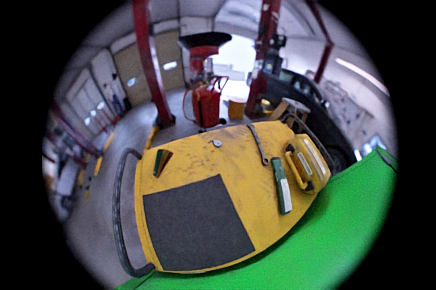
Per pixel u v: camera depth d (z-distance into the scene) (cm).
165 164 22.2
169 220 13.8
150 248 7.7
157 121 132.1
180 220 14.3
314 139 21.9
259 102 145.3
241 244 11.4
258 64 84.4
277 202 17.1
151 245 8.4
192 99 90.9
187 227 13.5
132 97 249.2
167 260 6.8
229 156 25.0
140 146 121.5
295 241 7.7
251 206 17.1
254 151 26.3
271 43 38.0
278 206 16.4
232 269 7.5
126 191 70.7
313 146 19.4
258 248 10.3
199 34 21.3
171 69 257.4
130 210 57.0
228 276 5.3
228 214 15.9
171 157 24.1
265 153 26.0
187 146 26.6
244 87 363.5
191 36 21.7
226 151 25.9
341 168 39.4
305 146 19.0
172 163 23.0
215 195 18.5
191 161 23.7
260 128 33.2
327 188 14.1
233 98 141.3
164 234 11.3
